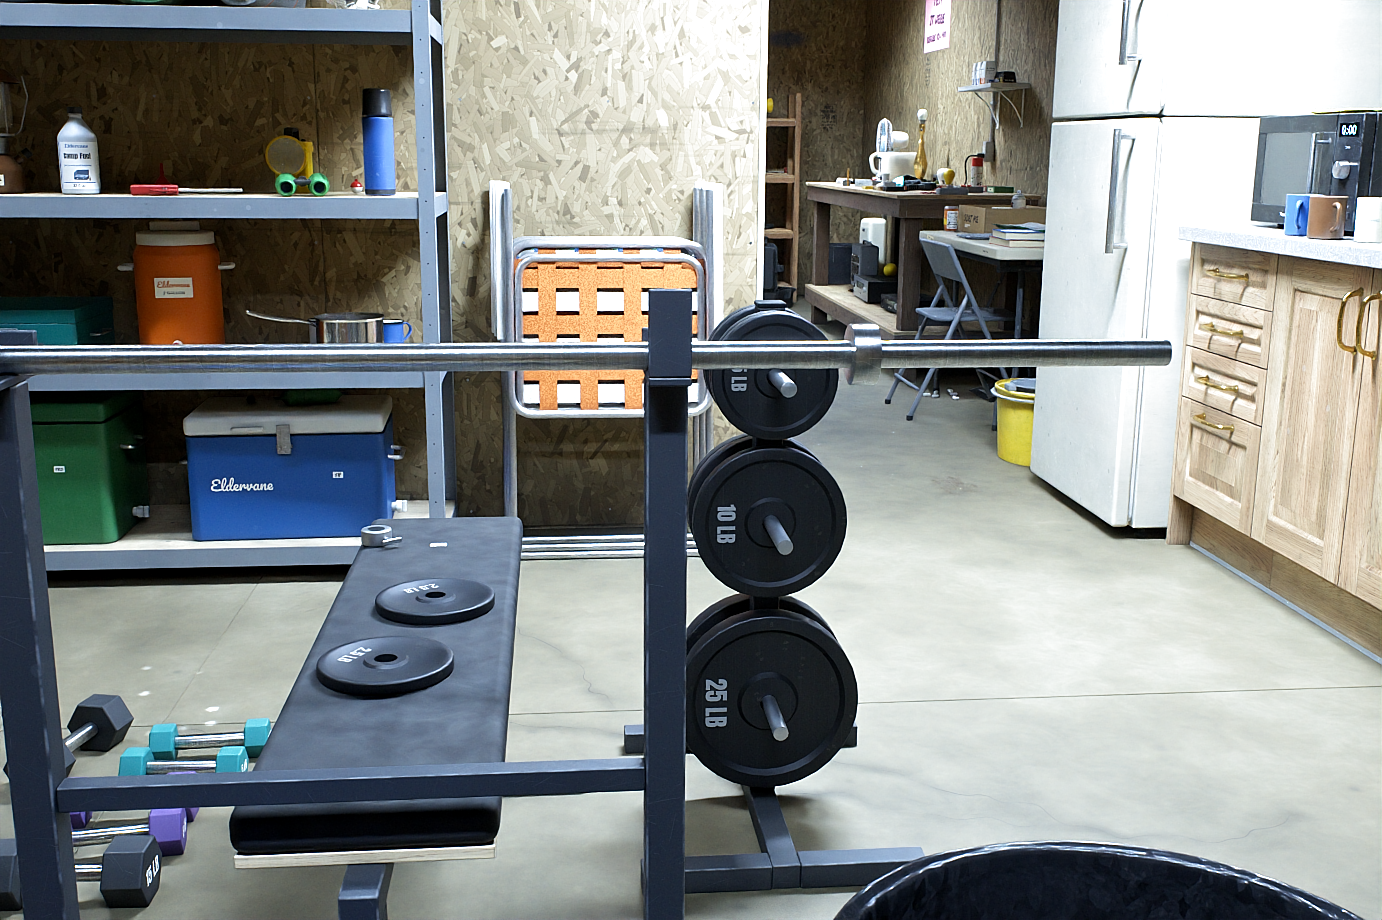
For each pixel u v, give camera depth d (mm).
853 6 10124
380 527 2216
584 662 3006
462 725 1515
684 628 1276
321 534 3579
